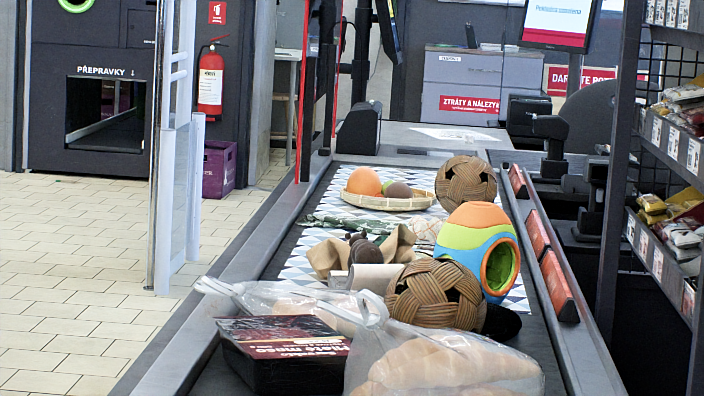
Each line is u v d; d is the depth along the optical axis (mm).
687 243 1758
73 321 4957
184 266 5994
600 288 2183
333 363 1563
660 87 2592
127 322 4994
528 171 3626
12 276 5592
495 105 7645
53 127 8230
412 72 8029
